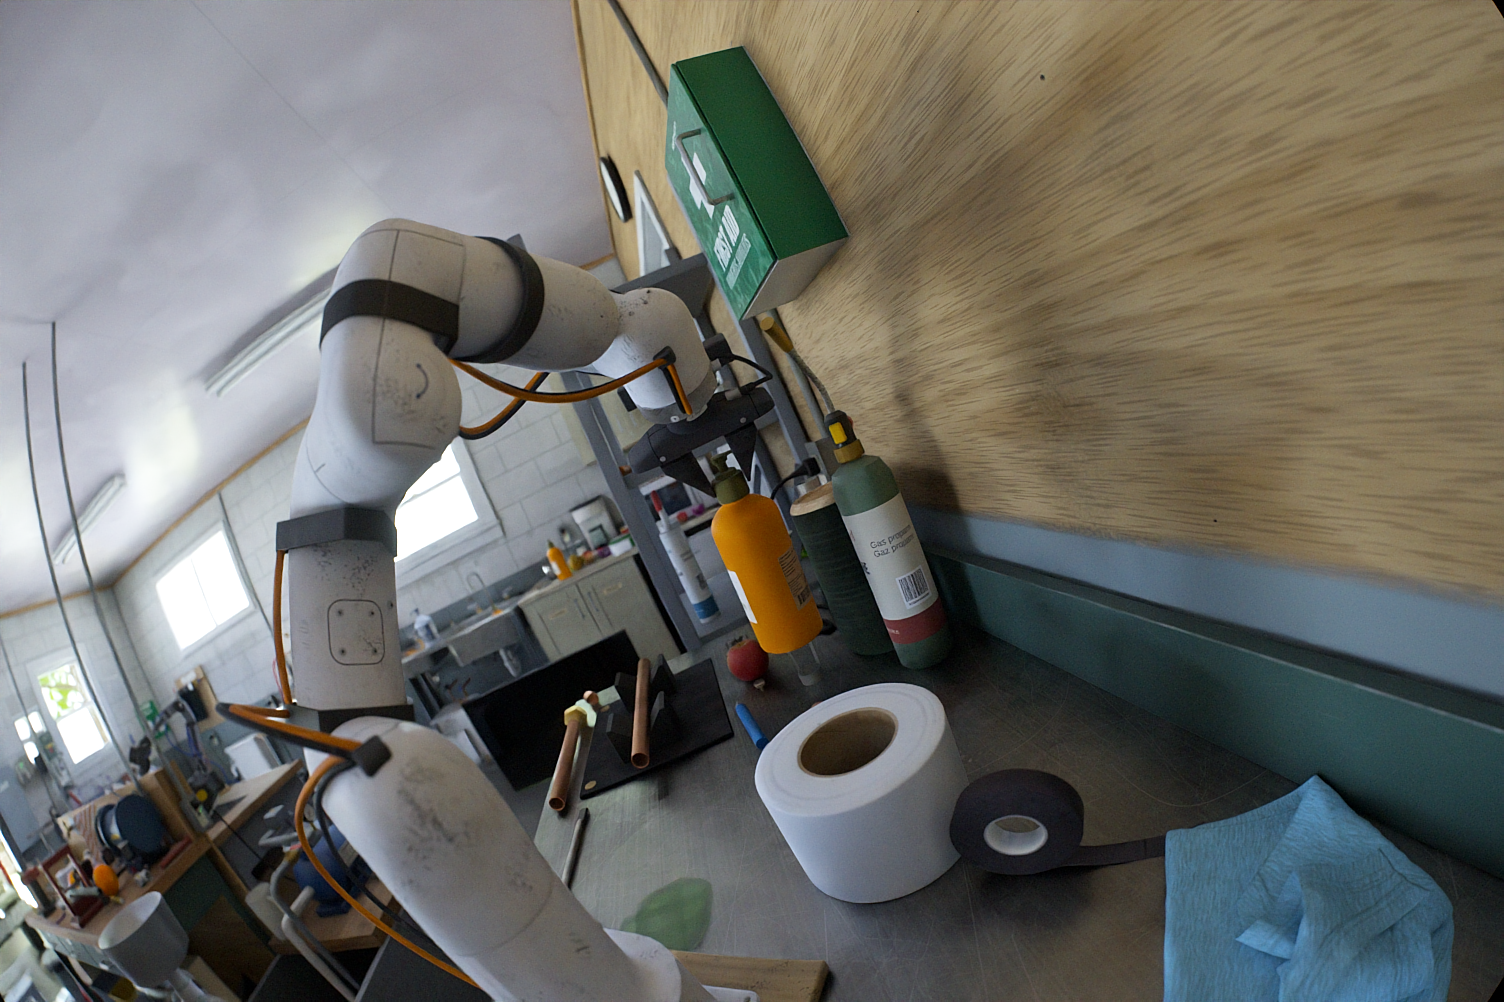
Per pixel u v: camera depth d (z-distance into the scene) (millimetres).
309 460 252
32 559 1334
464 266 279
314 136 1109
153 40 363
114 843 616
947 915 292
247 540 3046
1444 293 76
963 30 272
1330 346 154
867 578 649
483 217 2201
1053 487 446
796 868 404
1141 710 374
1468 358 73
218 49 561
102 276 800
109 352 1082
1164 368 276
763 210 568
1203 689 294
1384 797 125
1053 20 207
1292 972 90
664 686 876
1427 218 71
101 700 2127
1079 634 442
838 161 523
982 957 245
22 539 1138
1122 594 398
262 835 1152
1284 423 200
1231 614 278
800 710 672
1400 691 126
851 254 607
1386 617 148
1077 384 363
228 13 490
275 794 1327
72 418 1097
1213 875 194
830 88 456
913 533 623
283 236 1429
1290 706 211
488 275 291
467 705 2443
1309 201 132
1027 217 329
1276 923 128
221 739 3012
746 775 578
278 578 266
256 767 2903
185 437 2080
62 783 1289
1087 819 307
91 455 1396
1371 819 132
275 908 898
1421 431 111
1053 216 306
